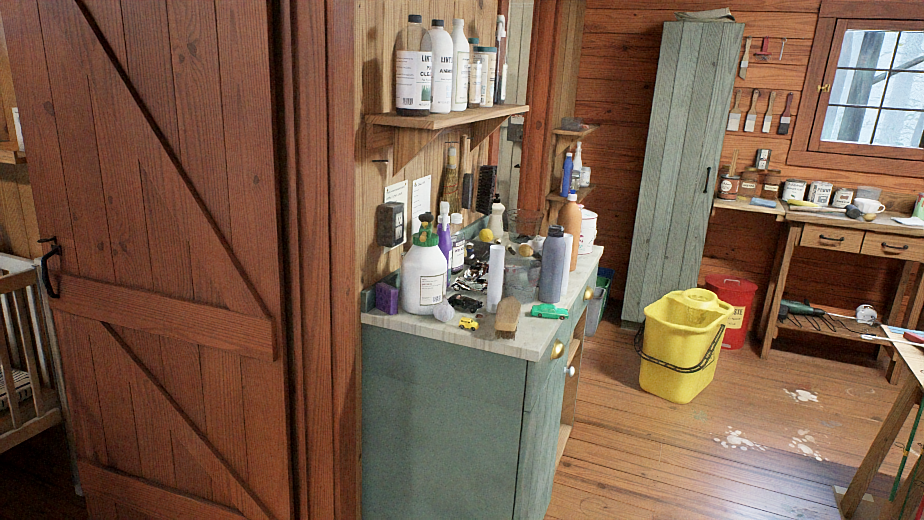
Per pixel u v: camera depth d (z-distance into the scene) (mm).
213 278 1518
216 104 1390
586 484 2352
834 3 3213
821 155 3427
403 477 1725
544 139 3227
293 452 1853
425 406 1626
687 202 3391
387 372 1643
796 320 3461
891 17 3140
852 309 3602
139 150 1484
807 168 3487
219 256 1491
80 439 1926
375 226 1621
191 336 1600
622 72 3719
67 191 1635
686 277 3506
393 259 1756
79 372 1833
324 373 1533
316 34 1280
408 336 1584
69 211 1654
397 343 1604
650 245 3533
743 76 3461
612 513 2205
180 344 1650
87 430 1900
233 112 1380
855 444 2705
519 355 1465
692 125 3273
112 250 1639
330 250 1430
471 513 1668
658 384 2992
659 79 3273
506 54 3954
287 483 1658
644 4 3571
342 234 1435
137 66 1437
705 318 3211
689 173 3346
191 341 1605
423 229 1558
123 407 1808
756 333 3786
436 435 1639
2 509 2073
